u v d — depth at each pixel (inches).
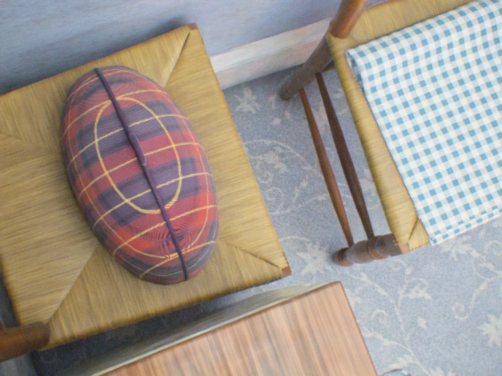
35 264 40.83
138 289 41.38
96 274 41.33
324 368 29.42
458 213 44.93
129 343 53.80
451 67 46.60
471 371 61.73
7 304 54.82
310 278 61.19
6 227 41.02
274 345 29.29
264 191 62.01
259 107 63.35
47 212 41.55
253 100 63.39
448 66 46.56
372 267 62.16
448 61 46.53
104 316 40.89
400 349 61.19
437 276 62.85
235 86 63.39
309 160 63.12
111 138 35.59
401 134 45.35
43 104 42.62
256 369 29.02
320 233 62.05
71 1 38.63
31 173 41.85
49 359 57.03
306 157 63.13
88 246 41.72
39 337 37.52
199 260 38.92
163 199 35.55
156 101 37.18
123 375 28.25
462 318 62.47
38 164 42.05
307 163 63.04
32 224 41.25
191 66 44.35
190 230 36.68
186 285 41.87
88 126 36.11
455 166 45.48
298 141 63.29
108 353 49.50
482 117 46.35
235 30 52.27
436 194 44.95
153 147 35.71
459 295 62.82
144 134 35.76
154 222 35.67
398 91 45.83
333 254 61.87
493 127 46.34
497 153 46.05
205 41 52.16
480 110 46.42
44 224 41.37
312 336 29.59
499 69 47.14
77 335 40.55
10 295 40.48
